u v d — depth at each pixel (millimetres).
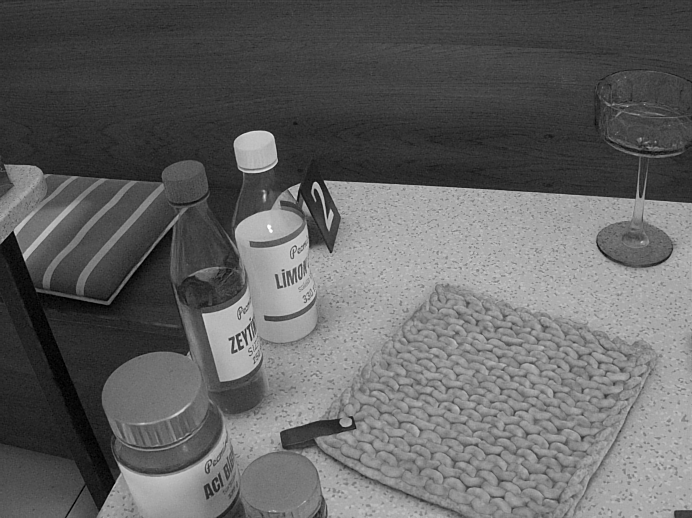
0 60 1538
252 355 594
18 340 1398
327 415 594
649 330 649
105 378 1388
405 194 850
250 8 1348
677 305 669
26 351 1093
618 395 575
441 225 798
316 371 652
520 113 1314
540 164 1350
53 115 1571
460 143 1371
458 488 527
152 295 1293
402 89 1350
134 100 1503
